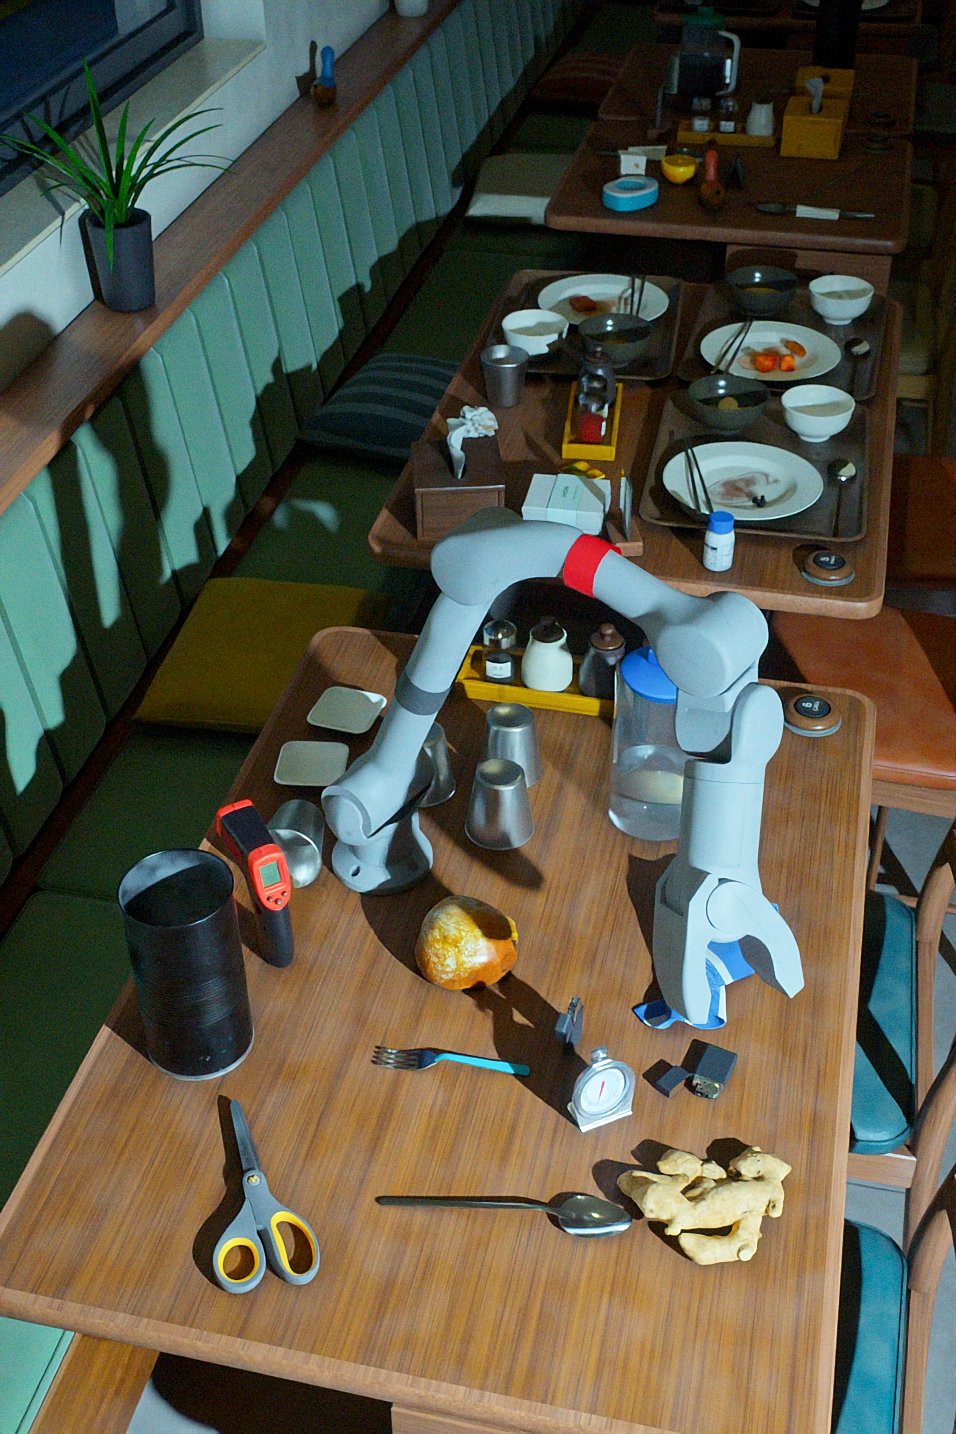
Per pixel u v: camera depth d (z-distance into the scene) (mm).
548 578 2197
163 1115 1472
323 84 3117
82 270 2409
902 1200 2253
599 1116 1449
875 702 2393
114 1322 1309
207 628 2395
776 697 1322
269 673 2321
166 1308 1318
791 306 2836
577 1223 1373
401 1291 1327
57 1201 1401
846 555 2202
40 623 2133
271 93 3073
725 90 3636
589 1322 1303
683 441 2454
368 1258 1352
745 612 1290
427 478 2215
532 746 1810
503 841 1741
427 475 2222
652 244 4986
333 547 2771
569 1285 1330
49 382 2233
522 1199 1396
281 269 2887
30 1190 1410
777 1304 1313
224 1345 1291
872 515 2283
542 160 3963
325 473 2977
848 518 2267
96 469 2272
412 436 2913
